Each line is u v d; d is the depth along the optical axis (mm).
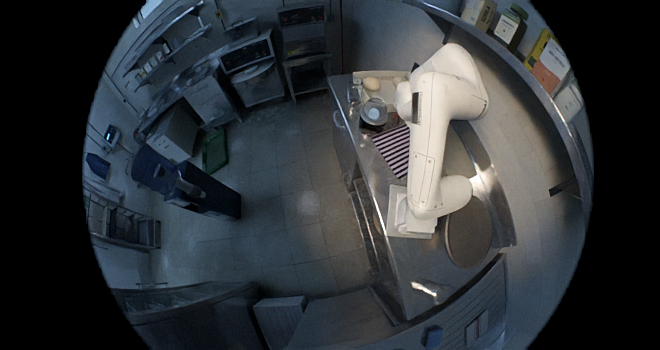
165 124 1138
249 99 1686
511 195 397
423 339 297
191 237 1180
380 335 346
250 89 1560
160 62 616
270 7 967
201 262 1080
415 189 247
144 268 673
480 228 462
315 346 356
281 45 1511
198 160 1592
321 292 1085
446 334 287
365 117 572
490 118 451
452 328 296
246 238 1250
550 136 156
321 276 1147
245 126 1796
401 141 636
